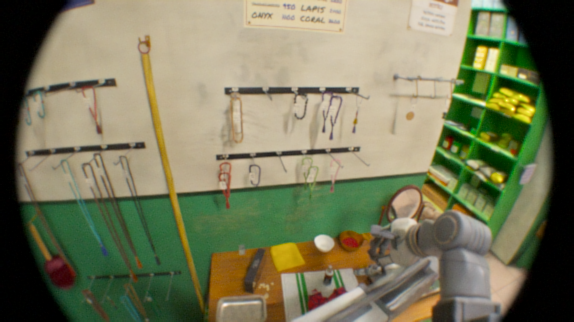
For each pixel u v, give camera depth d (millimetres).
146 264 944
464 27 739
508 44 1560
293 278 880
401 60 755
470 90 2176
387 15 679
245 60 666
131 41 581
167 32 591
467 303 239
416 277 522
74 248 838
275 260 948
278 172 861
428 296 793
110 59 588
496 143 1844
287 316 746
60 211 755
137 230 857
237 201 885
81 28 533
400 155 940
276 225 979
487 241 294
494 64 1679
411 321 724
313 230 1037
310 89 739
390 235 435
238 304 779
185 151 754
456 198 2162
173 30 592
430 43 745
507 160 1850
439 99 855
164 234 889
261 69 686
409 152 942
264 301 774
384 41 715
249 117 745
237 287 840
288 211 957
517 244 1748
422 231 370
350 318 388
